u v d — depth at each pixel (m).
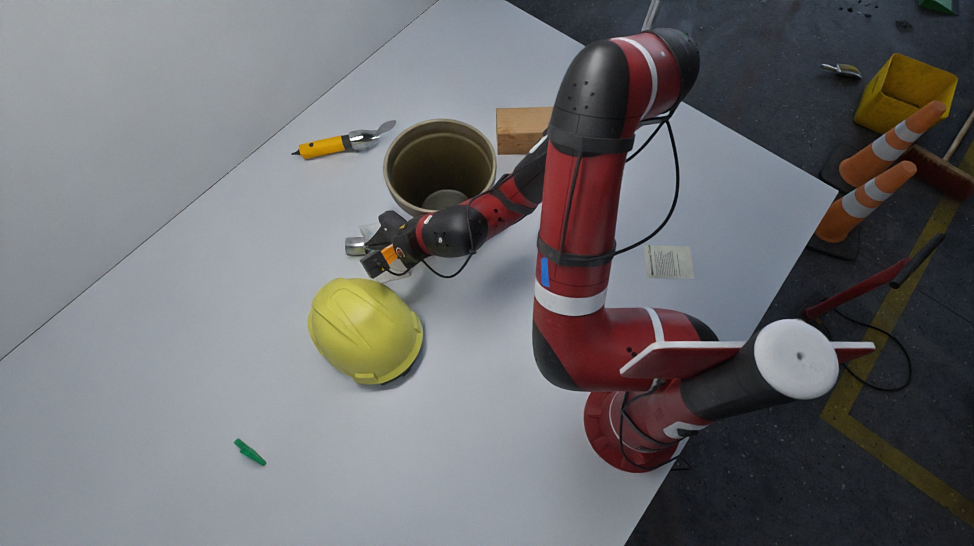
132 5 0.876
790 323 0.498
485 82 1.408
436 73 1.418
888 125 2.293
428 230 0.880
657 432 0.816
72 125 0.914
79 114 0.913
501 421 1.044
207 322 1.118
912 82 2.348
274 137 1.321
